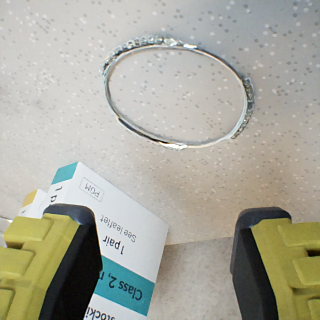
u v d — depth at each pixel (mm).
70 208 89
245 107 162
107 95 180
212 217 271
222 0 126
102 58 164
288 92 155
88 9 142
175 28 141
